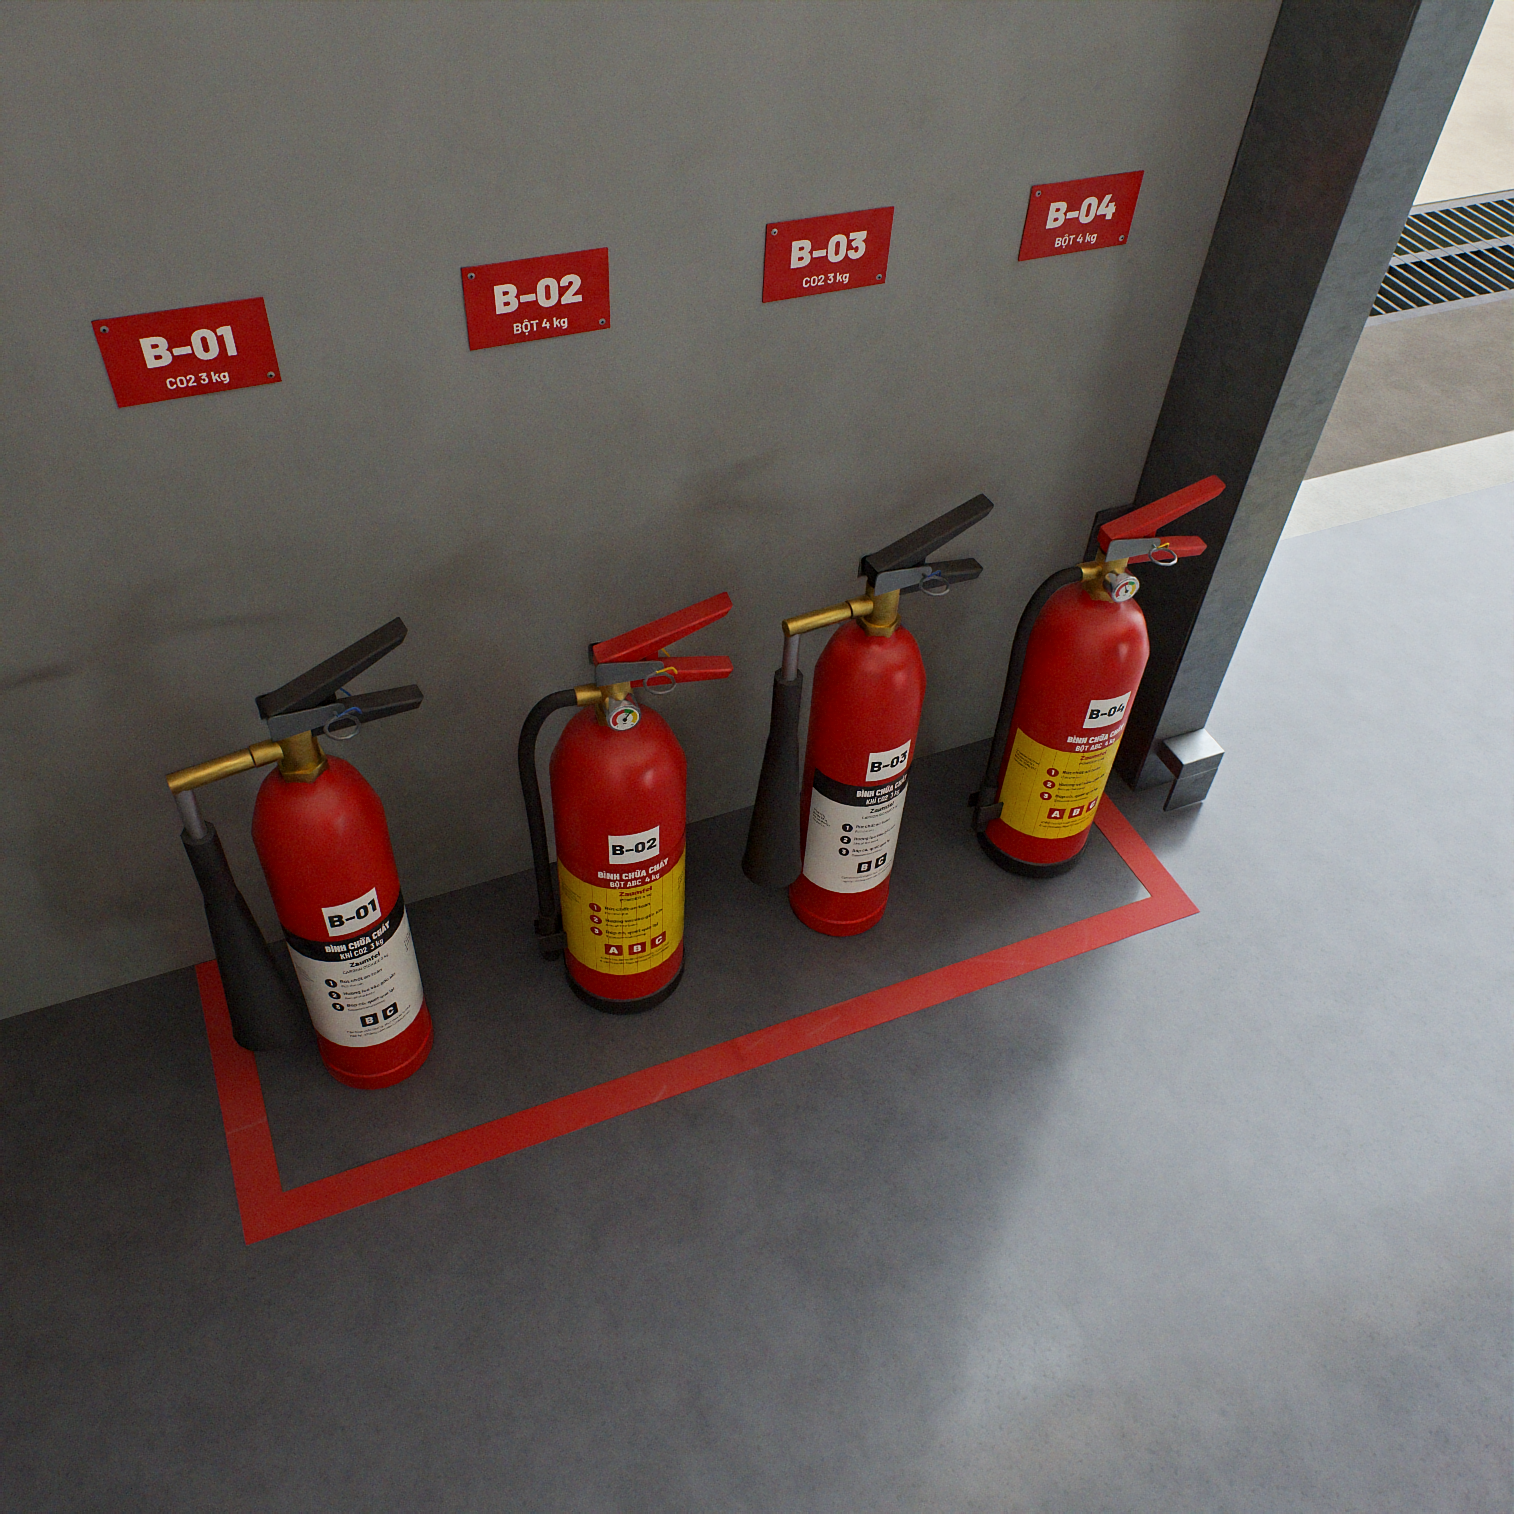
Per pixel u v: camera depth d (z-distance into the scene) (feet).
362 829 3.771
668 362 3.947
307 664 4.166
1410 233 9.639
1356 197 3.902
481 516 4.052
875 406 4.367
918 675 4.292
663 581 4.514
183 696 4.065
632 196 3.561
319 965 4.050
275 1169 4.340
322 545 3.903
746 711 5.121
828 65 3.531
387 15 3.043
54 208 3.040
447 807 4.833
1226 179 4.308
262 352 3.442
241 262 3.280
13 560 3.563
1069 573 4.430
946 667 5.420
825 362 4.170
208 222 3.189
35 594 3.653
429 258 3.457
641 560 4.414
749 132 3.569
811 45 3.477
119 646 3.863
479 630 4.344
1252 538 4.809
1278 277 4.221
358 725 3.531
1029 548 5.132
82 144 2.977
